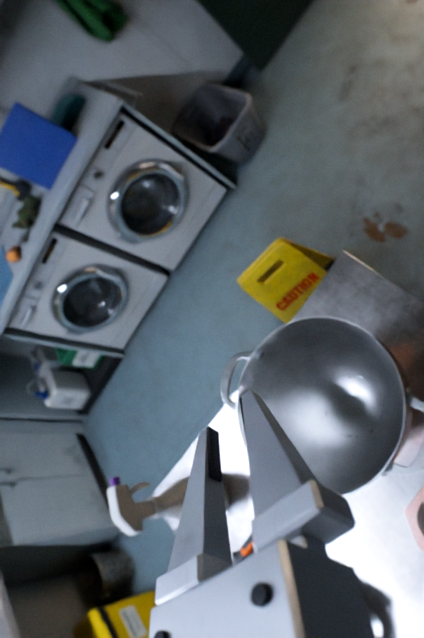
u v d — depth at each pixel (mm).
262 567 85
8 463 1939
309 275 1212
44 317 1955
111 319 2183
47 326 2002
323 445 556
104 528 1997
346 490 418
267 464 126
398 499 510
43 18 1507
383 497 524
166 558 1884
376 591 492
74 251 1826
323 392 595
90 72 1805
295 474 111
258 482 123
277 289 1221
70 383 2471
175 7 1803
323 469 510
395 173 1515
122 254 2106
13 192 1959
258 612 77
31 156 1504
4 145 1409
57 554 1888
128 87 1972
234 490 697
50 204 1604
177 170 1874
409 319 558
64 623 1813
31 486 1914
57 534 1763
